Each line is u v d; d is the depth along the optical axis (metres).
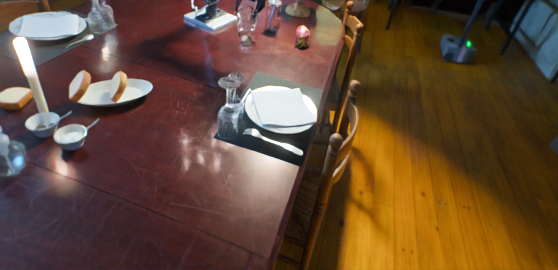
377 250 1.721
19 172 0.858
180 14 1.781
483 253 1.795
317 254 1.661
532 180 2.299
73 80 1.087
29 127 0.943
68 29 1.415
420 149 2.416
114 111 1.086
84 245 0.726
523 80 3.491
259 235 0.790
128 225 0.773
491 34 4.486
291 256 1.635
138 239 0.749
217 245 0.758
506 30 3.966
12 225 0.748
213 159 0.968
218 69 1.378
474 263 1.740
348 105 1.234
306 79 1.400
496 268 1.737
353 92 1.205
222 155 0.986
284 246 1.673
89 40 1.434
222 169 0.942
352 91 1.201
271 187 0.911
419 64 3.542
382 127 2.574
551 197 2.194
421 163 2.297
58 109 1.062
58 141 0.904
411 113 2.778
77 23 1.484
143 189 0.856
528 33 4.172
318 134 2.412
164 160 0.943
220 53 1.491
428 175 2.211
